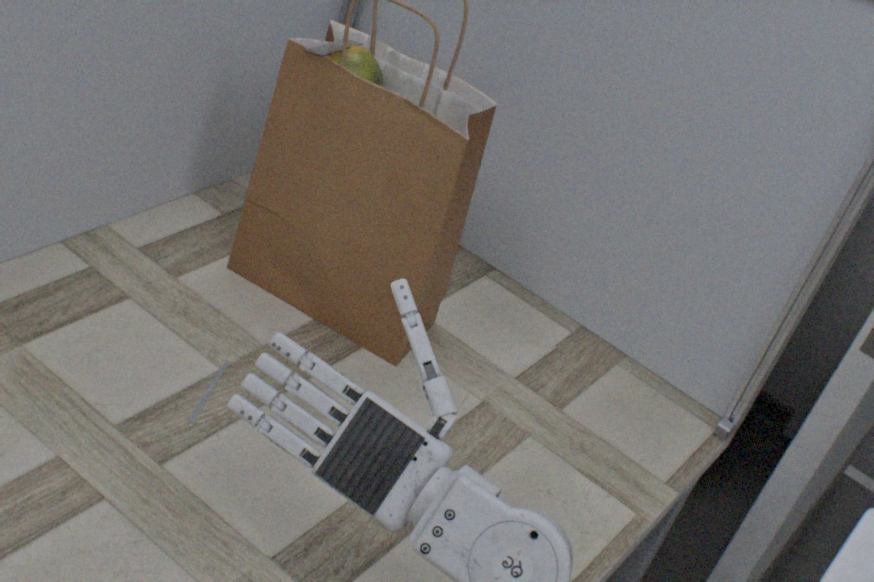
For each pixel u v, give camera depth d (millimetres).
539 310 1533
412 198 1256
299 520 1124
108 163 1363
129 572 1021
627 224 1443
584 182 1460
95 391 1188
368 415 910
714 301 1406
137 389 1207
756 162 1320
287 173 1325
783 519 1424
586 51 1401
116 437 1145
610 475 1305
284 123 1303
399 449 901
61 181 1316
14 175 1252
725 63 1304
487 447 1285
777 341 1353
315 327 1373
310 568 1080
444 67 1530
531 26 1434
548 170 1486
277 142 1316
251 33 1447
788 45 1256
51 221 1338
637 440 1369
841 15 1214
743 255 1365
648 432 1387
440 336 1427
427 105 1329
